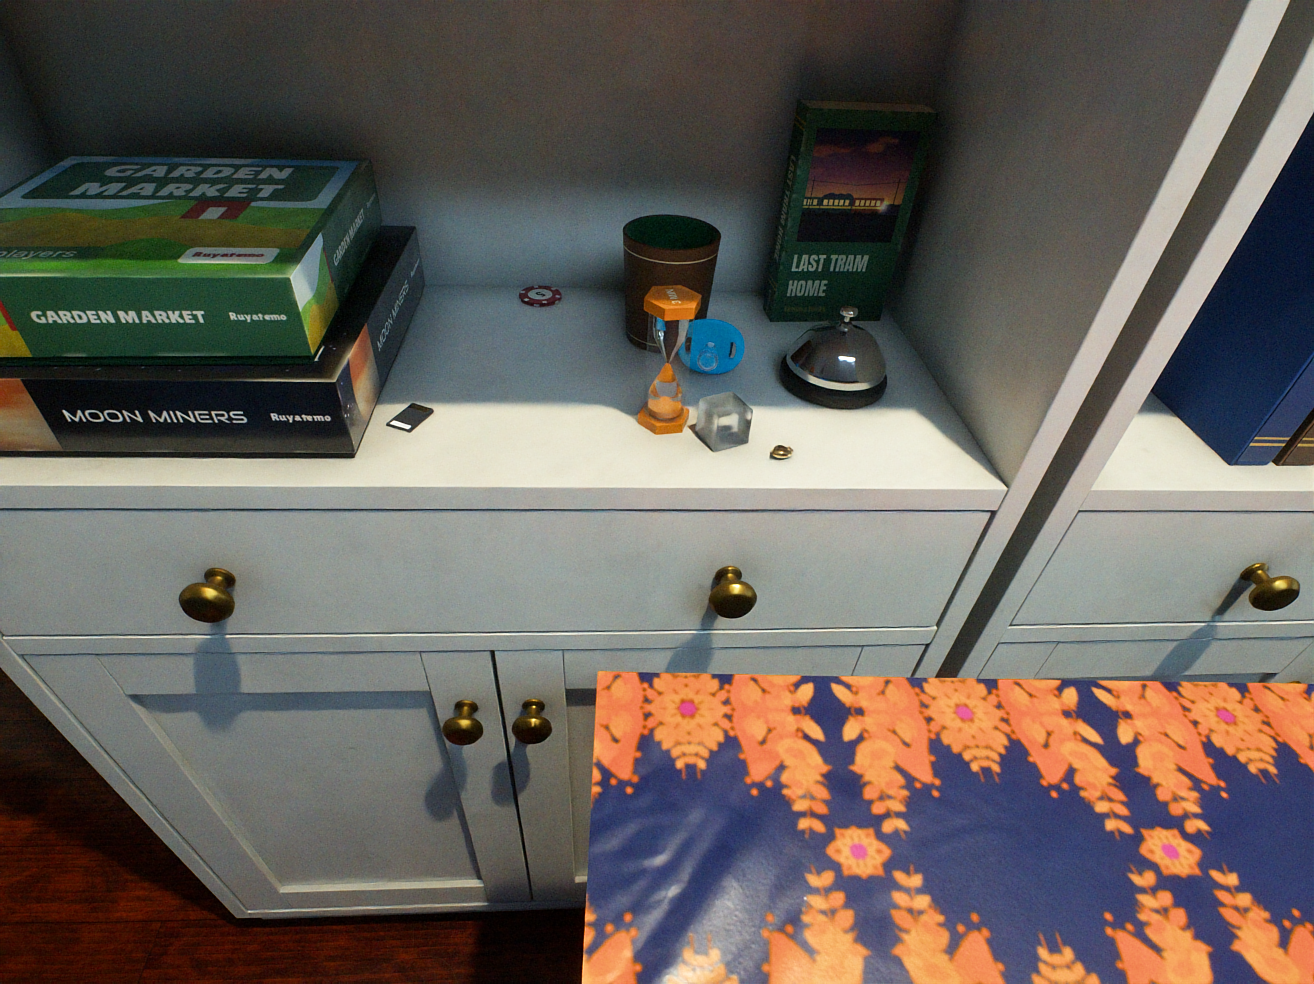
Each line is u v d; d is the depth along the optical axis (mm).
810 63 566
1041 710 441
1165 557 544
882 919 346
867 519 497
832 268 622
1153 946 342
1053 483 499
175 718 622
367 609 529
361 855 828
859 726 426
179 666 562
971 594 557
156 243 424
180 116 563
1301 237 464
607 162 608
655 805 383
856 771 404
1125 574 555
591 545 498
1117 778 409
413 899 906
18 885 986
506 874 869
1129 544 532
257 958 941
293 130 575
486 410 519
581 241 652
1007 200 484
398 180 607
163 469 450
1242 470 517
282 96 559
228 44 533
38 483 434
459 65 553
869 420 537
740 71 567
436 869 866
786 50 559
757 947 333
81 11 511
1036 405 453
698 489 468
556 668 591
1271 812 398
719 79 570
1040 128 447
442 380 546
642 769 398
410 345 583
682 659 594
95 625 523
